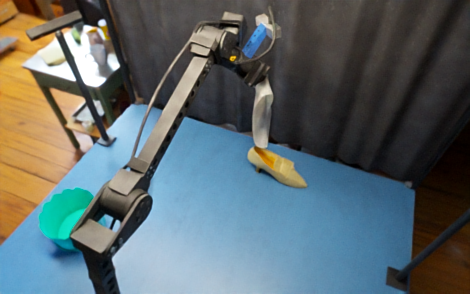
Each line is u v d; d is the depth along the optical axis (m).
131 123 1.472
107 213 0.583
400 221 1.135
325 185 1.239
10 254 1.071
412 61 0.910
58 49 1.976
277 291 0.986
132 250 1.076
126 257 1.061
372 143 1.185
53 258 1.060
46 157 2.448
